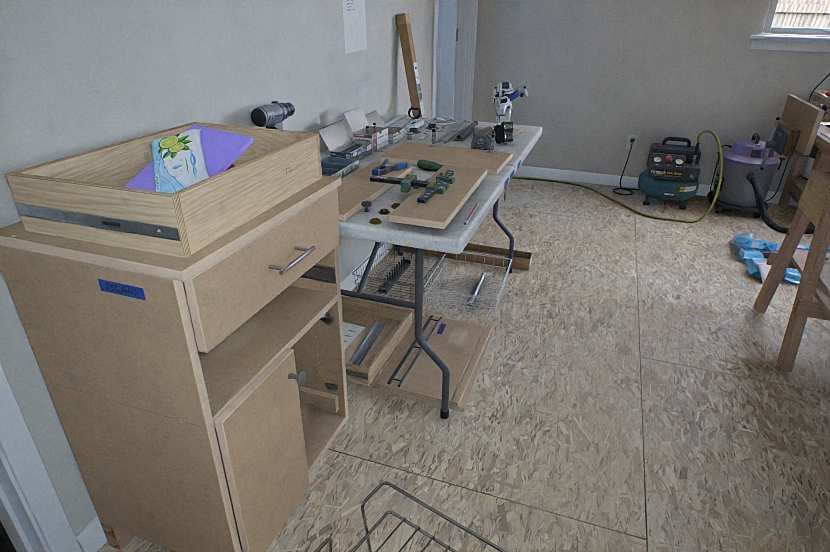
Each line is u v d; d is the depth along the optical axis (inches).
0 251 38.58
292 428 50.83
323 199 49.36
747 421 71.97
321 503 59.11
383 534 55.78
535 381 78.92
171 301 34.82
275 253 43.18
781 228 132.08
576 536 55.92
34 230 38.24
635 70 151.04
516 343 87.72
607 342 88.41
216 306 37.19
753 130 147.92
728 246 125.04
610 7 146.44
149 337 37.22
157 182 40.86
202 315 35.94
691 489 61.63
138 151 46.59
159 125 52.91
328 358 62.06
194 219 35.16
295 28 72.14
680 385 78.62
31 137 41.29
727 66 143.48
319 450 60.41
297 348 63.03
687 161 142.95
